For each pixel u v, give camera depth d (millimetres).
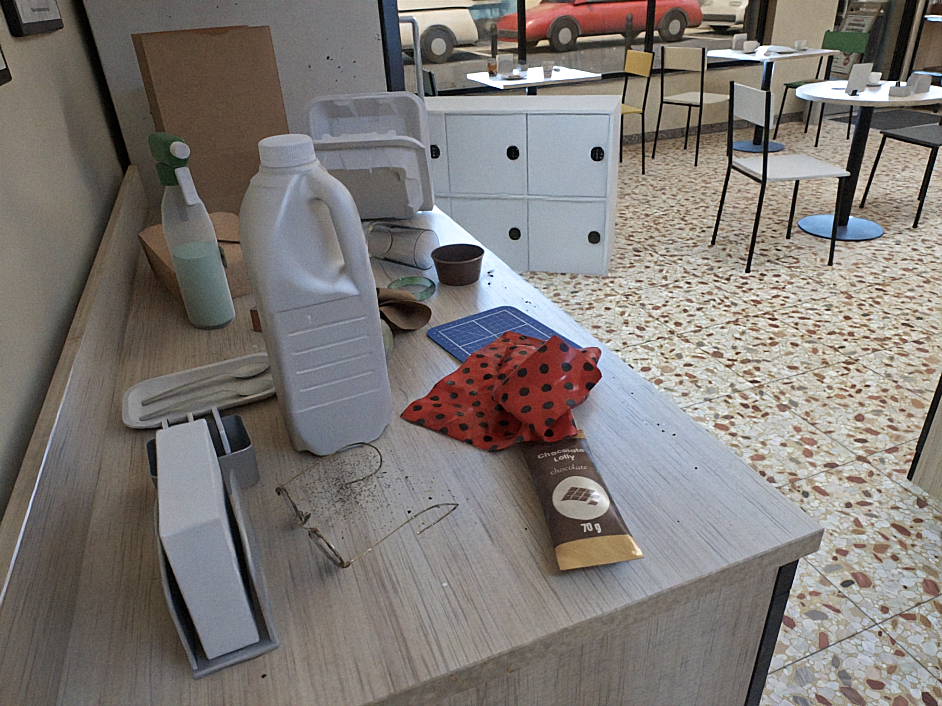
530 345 782
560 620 449
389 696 408
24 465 482
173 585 417
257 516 554
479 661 425
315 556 511
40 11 935
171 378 740
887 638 1446
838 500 1830
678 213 4085
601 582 476
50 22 988
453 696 436
